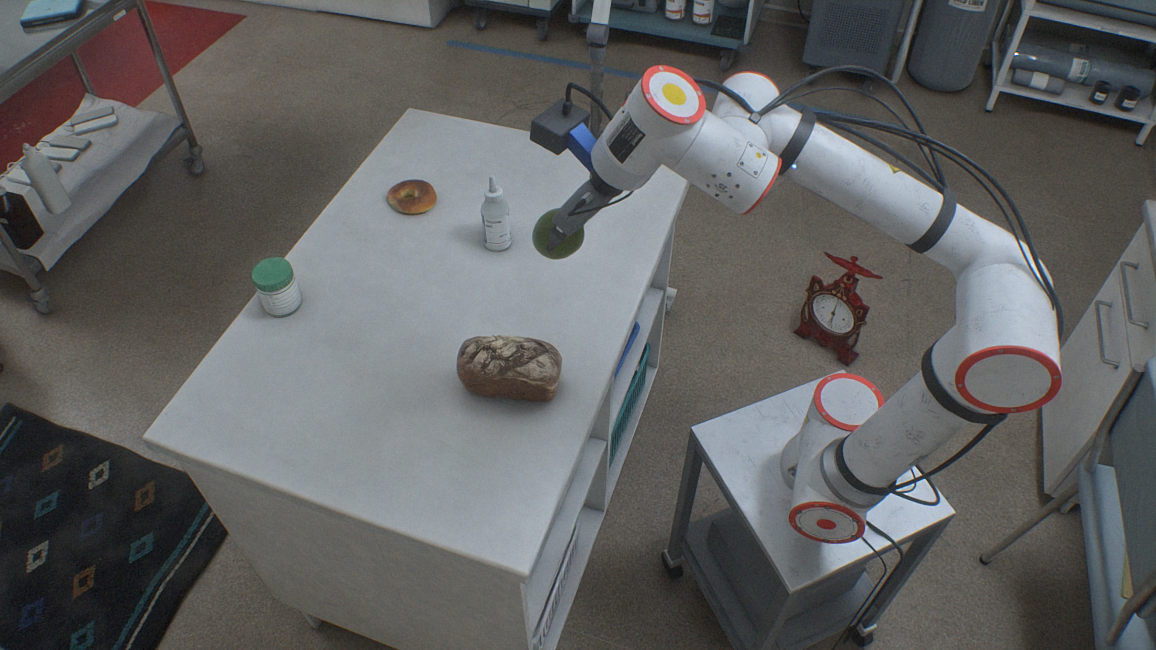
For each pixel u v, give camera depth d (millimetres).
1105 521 1559
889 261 2730
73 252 2796
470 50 3636
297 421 1353
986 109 3308
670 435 2280
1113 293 1937
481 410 1366
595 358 1438
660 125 889
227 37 3766
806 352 2472
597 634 1910
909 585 1976
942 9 3180
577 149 1020
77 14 2435
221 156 3146
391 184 1759
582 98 3372
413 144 1853
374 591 1539
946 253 1016
